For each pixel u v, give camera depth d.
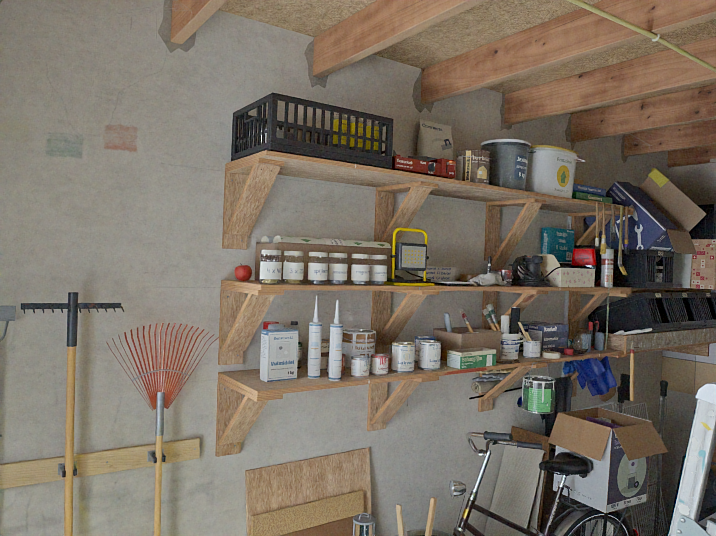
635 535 3.038
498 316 3.173
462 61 2.576
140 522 2.083
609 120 3.299
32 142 1.856
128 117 2.029
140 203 2.062
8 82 1.811
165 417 2.130
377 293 2.665
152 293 2.094
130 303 2.049
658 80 2.444
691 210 3.329
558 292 3.480
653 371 4.165
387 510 2.752
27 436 1.866
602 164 3.722
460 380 3.014
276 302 2.386
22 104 1.836
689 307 3.705
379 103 2.668
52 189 1.895
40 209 1.875
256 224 2.326
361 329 2.553
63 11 1.897
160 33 2.084
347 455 2.593
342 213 2.564
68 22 1.907
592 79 2.713
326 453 2.544
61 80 1.901
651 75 2.471
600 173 3.711
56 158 1.899
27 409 1.865
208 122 2.200
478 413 3.100
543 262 2.986
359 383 2.181
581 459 2.811
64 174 1.915
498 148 2.699
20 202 1.841
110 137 1.996
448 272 2.761
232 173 2.243
